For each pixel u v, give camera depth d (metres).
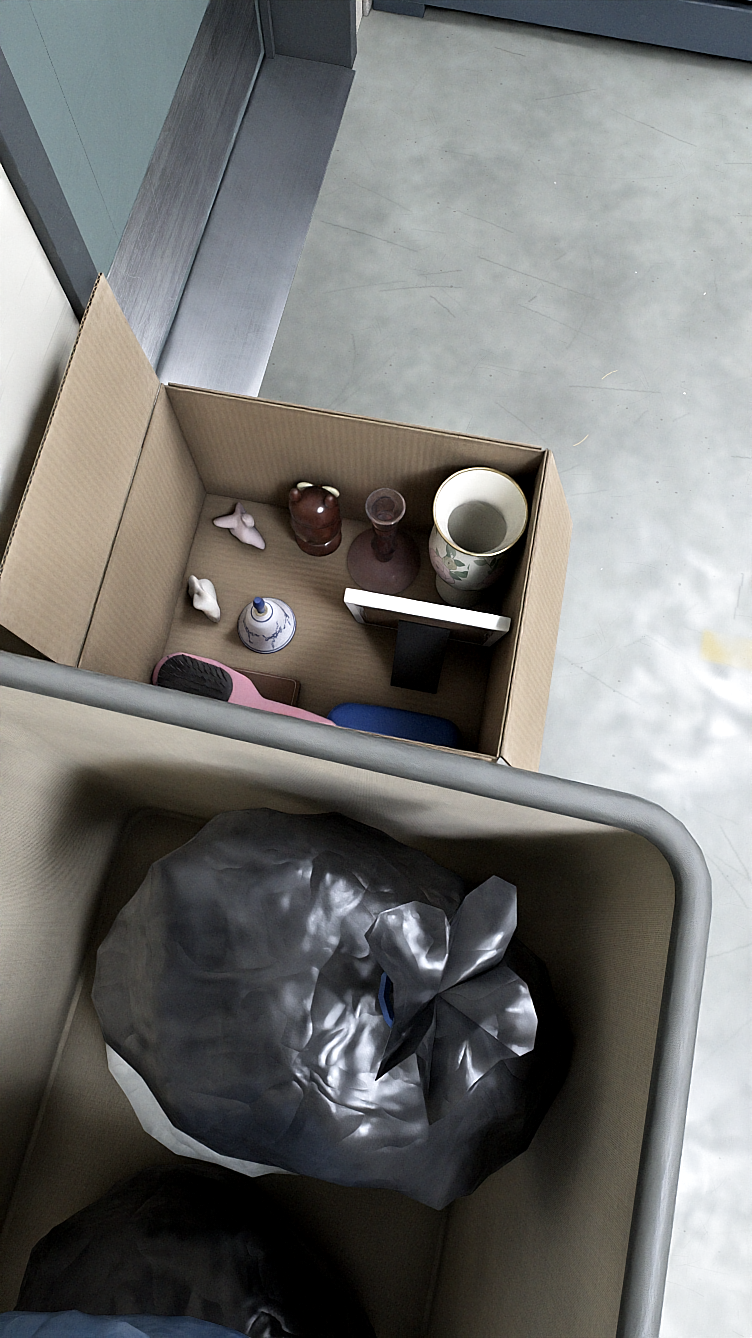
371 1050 0.568
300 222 1.588
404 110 1.661
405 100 1.667
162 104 1.296
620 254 1.573
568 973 0.753
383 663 1.083
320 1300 0.829
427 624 0.958
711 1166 1.180
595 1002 0.659
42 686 0.554
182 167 1.414
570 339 1.526
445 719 1.034
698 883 0.518
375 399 1.494
